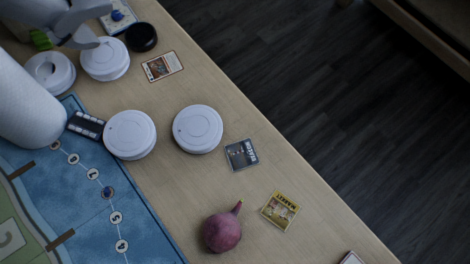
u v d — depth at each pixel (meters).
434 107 1.607
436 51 1.535
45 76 0.728
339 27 1.773
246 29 1.752
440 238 1.378
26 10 0.521
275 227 0.653
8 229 0.636
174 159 0.699
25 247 0.625
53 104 0.671
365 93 1.626
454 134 1.556
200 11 1.789
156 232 0.641
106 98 0.748
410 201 1.433
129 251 0.627
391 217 1.405
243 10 1.799
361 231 0.654
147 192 0.672
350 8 1.823
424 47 1.738
